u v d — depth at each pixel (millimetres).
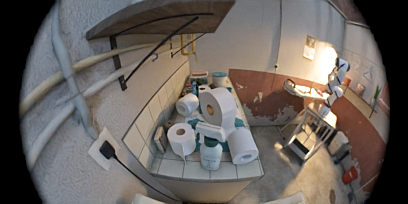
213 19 216
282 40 985
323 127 1453
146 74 405
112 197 170
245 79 1370
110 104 224
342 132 921
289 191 853
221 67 1297
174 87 767
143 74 382
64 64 59
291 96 1457
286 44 1005
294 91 1089
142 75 376
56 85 64
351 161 567
